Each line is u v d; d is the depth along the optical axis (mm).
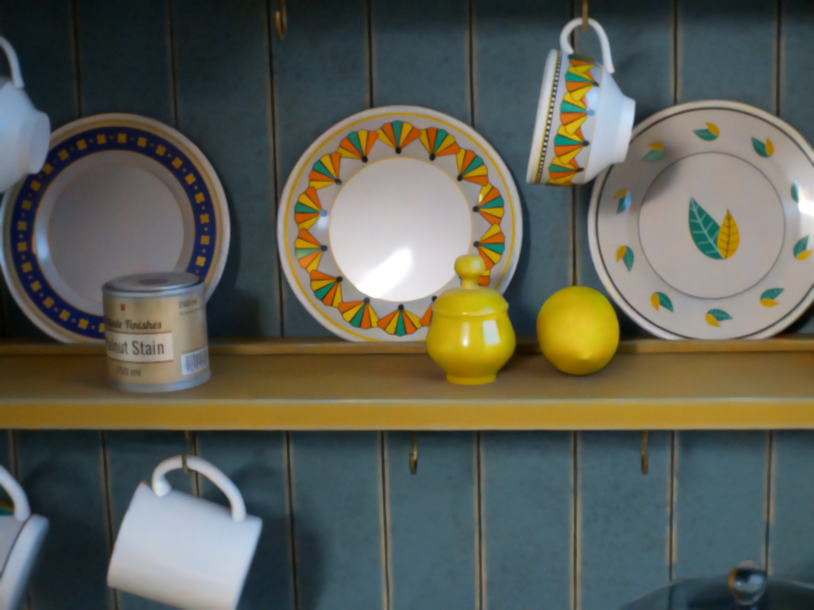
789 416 961
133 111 1152
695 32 1102
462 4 1113
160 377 1013
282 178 1152
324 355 1110
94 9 1138
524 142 1130
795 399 959
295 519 1208
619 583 1195
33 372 1080
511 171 1135
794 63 1100
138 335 1007
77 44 1145
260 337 1175
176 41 1138
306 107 1139
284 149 1147
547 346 1017
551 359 1020
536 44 1114
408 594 1213
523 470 1183
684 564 1187
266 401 991
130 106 1151
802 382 995
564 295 1028
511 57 1118
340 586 1217
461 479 1189
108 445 1210
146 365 1011
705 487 1172
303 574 1218
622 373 1033
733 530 1178
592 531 1188
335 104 1137
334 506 1203
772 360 1057
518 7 1110
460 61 1122
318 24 1126
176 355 1015
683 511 1178
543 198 1137
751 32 1098
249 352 1114
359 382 1029
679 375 1023
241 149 1150
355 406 986
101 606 1240
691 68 1107
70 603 1242
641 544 1187
